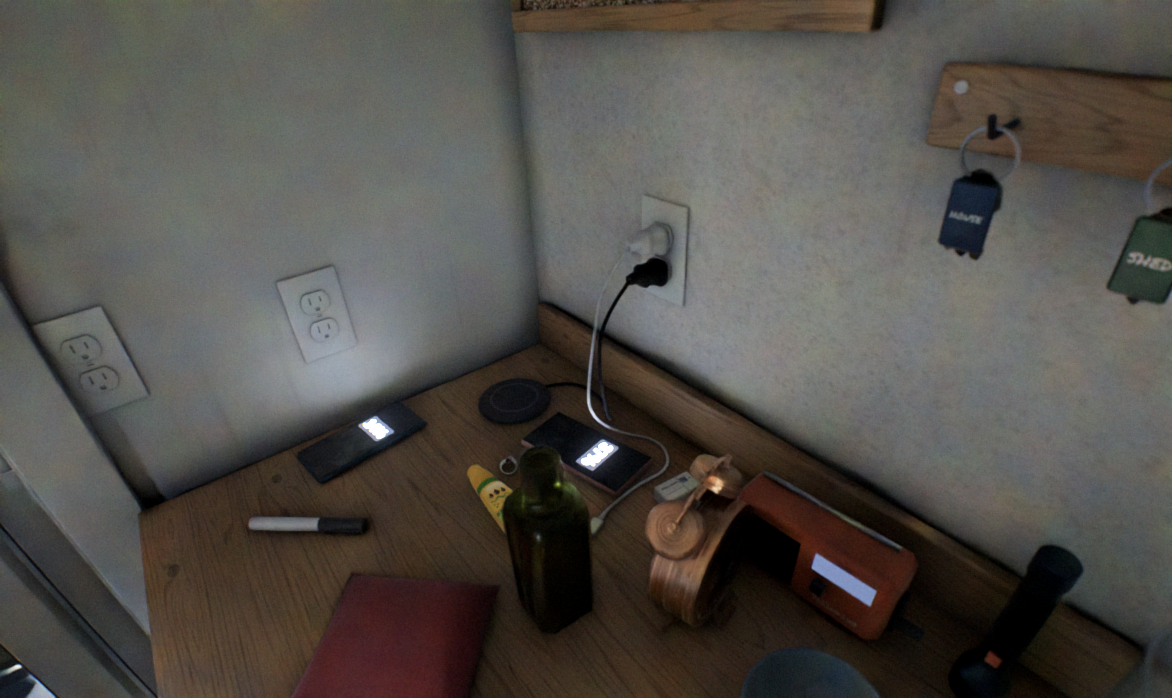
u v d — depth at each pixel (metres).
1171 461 0.331
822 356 0.518
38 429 0.549
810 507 0.488
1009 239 0.363
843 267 0.468
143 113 0.518
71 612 0.830
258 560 0.569
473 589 0.498
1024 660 0.432
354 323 0.740
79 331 0.552
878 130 0.404
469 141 0.733
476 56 0.692
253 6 0.536
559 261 0.824
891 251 0.430
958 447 0.443
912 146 0.390
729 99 0.495
